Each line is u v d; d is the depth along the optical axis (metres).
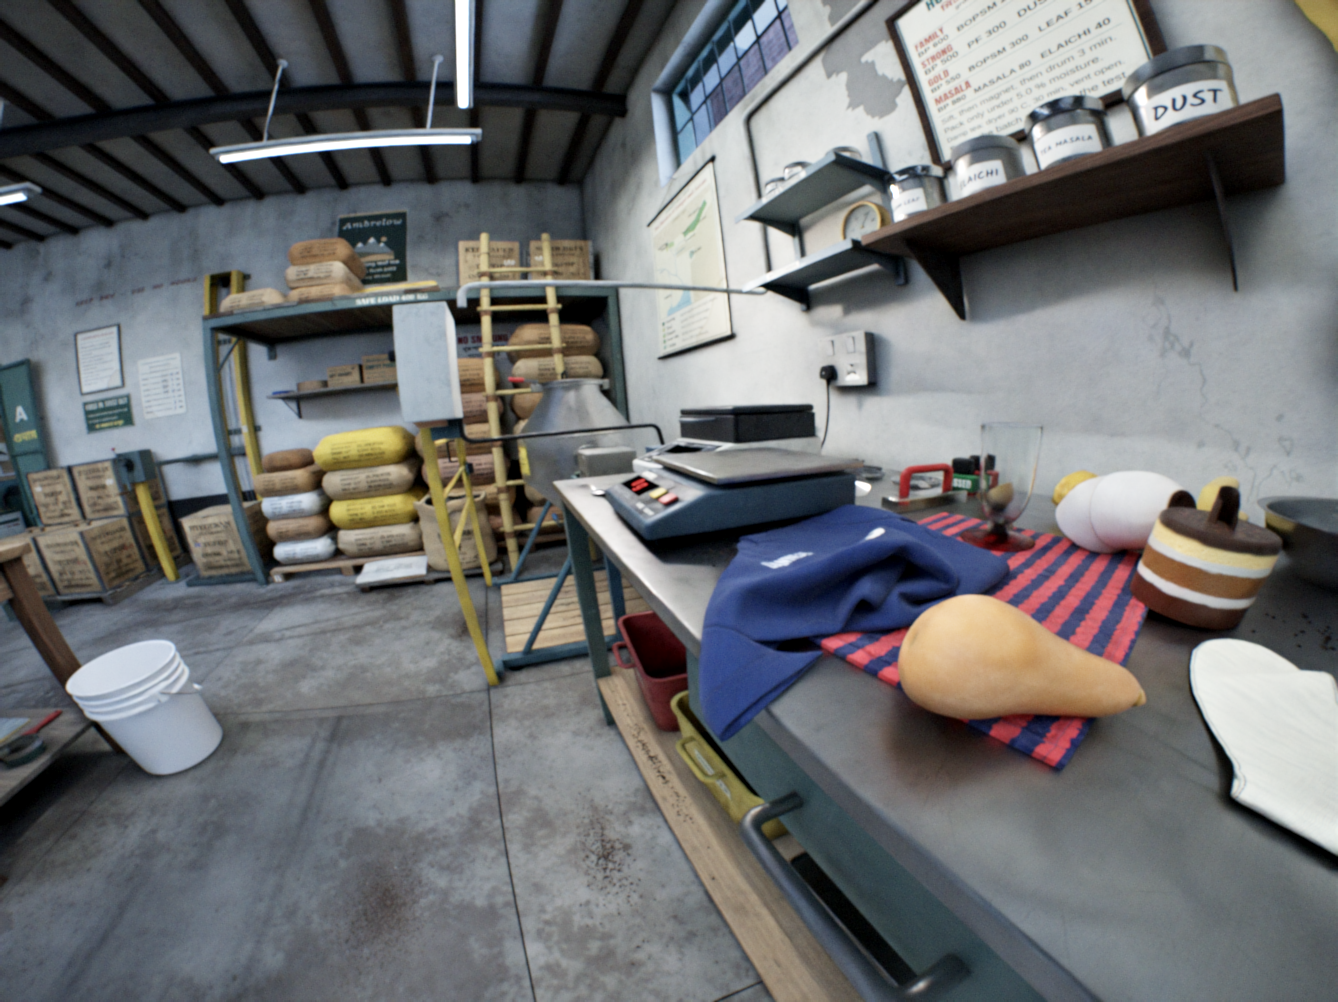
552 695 1.147
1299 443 0.212
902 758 0.134
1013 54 0.310
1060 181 0.280
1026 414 0.547
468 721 1.006
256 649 1.265
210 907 0.306
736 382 1.363
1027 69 0.309
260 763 0.705
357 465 2.107
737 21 0.916
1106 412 0.428
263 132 1.341
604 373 2.898
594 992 0.296
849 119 0.646
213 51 0.730
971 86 0.394
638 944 0.384
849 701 0.177
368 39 0.955
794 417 0.780
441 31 1.014
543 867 0.547
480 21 0.979
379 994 0.249
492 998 0.273
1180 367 0.322
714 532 0.476
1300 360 0.198
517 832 0.634
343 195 2.178
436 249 2.545
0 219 0.957
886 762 0.133
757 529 0.476
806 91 0.705
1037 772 0.106
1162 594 0.178
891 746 0.142
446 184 2.426
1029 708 0.120
